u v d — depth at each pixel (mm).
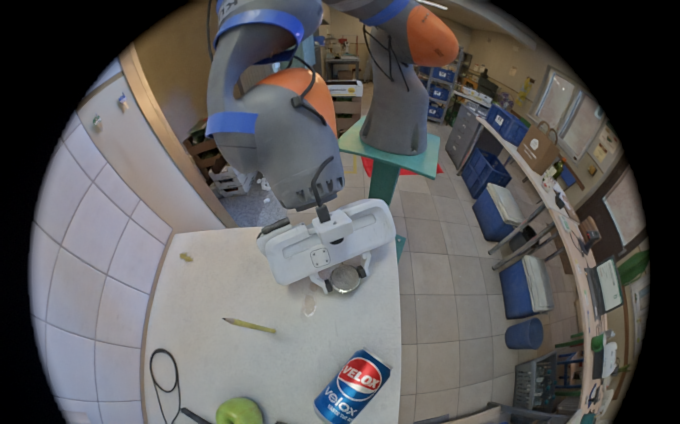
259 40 70
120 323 213
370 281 326
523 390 733
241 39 58
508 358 950
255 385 260
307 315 306
